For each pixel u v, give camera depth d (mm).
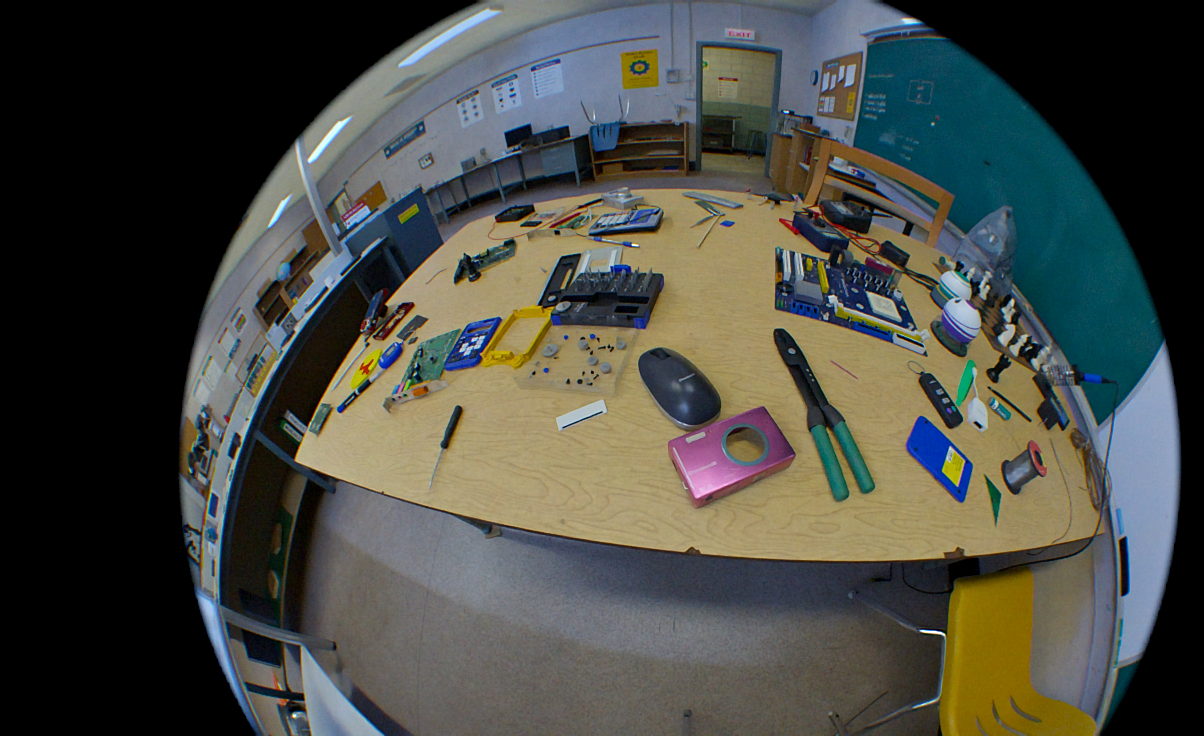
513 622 844
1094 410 248
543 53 1025
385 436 298
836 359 333
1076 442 270
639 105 2105
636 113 2222
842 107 1123
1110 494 174
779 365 326
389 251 1057
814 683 754
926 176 717
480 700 707
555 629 842
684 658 811
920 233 958
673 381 275
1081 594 234
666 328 353
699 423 278
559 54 1115
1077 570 276
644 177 2883
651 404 303
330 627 702
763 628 844
